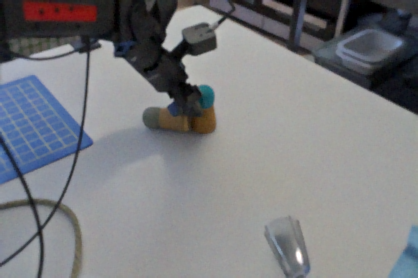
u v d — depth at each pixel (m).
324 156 0.707
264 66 0.943
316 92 0.859
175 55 0.644
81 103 0.834
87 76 0.574
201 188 0.651
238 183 0.659
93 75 0.918
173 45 1.025
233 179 0.666
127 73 0.923
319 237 0.578
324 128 0.766
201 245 0.569
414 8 1.063
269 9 2.719
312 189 0.648
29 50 1.449
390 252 0.558
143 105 0.827
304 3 1.349
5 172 0.678
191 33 0.633
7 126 0.773
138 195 0.641
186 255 0.557
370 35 1.542
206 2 3.357
